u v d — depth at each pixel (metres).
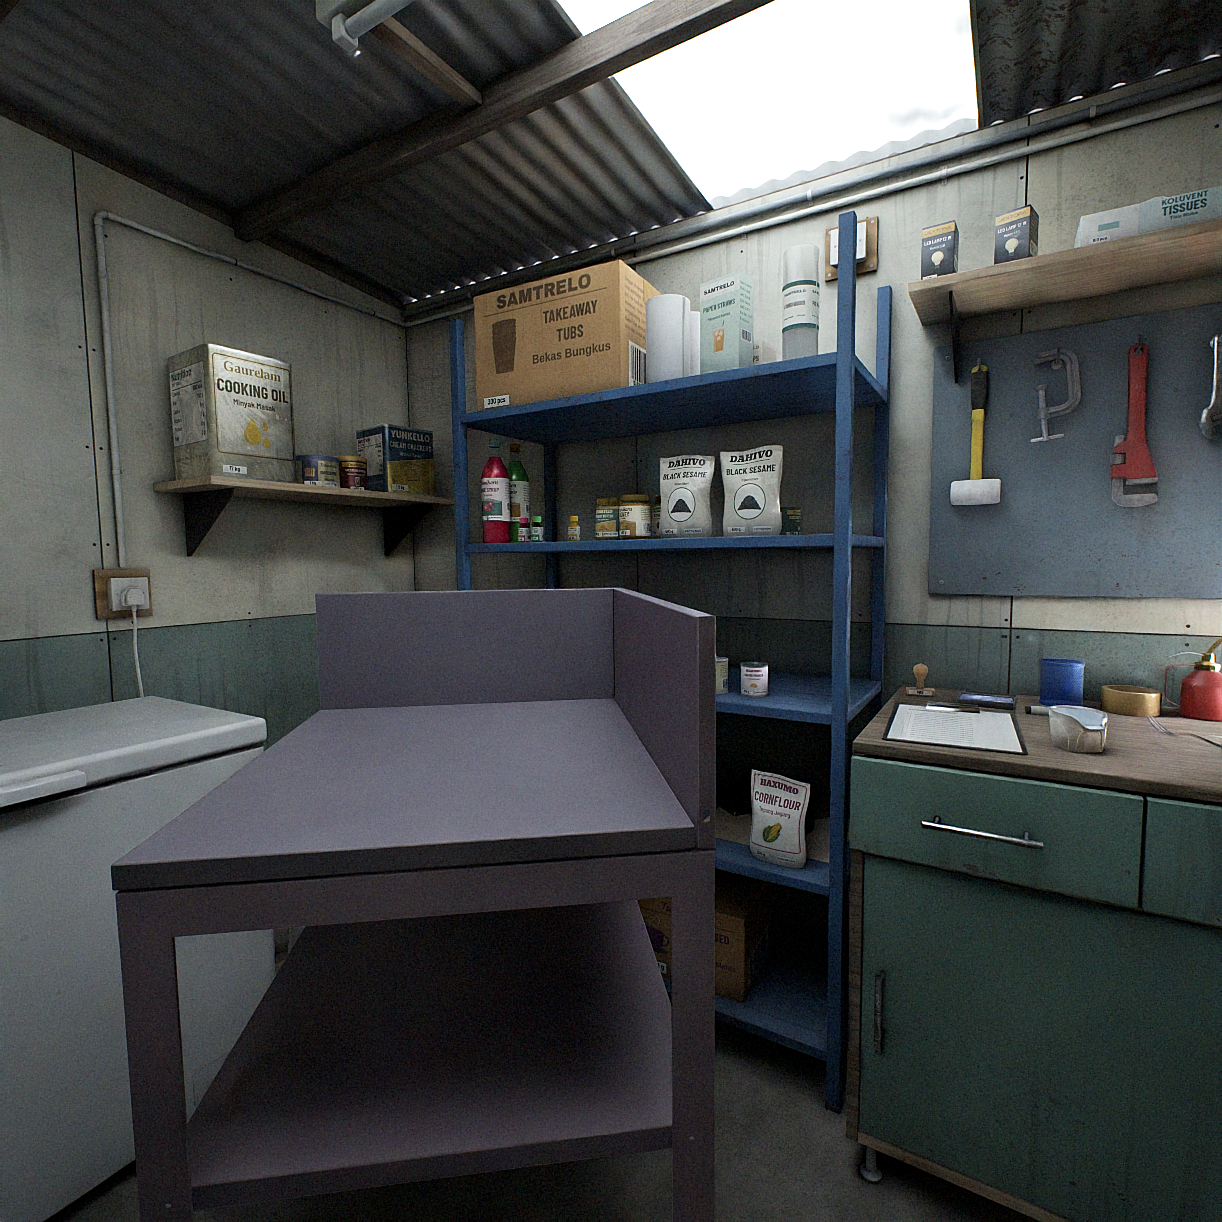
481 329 1.815
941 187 1.582
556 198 1.888
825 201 1.721
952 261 1.389
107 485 1.734
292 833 0.723
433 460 2.339
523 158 1.735
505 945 1.121
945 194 1.578
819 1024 1.503
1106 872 0.995
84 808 1.192
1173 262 1.278
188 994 1.354
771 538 1.401
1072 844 1.015
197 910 0.670
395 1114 0.782
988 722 1.299
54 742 1.289
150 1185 0.685
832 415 1.751
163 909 0.666
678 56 1.377
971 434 1.573
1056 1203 1.082
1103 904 1.019
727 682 1.589
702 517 1.528
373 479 2.247
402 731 1.147
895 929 1.183
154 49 1.409
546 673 1.379
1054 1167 1.080
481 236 2.087
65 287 1.645
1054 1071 1.070
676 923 0.739
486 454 2.386
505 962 1.073
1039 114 1.472
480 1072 0.844
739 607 1.926
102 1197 1.249
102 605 1.722
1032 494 1.518
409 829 0.730
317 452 2.249
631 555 2.102
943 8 1.267
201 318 1.919
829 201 1.715
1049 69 1.391
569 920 1.195
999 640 1.588
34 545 1.609
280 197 1.863
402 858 0.692
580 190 1.852
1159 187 1.376
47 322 1.617
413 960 1.082
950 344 1.596
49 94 1.552
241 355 1.751
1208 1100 0.969
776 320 1.809
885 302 1.633
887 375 1.643
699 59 1.402
